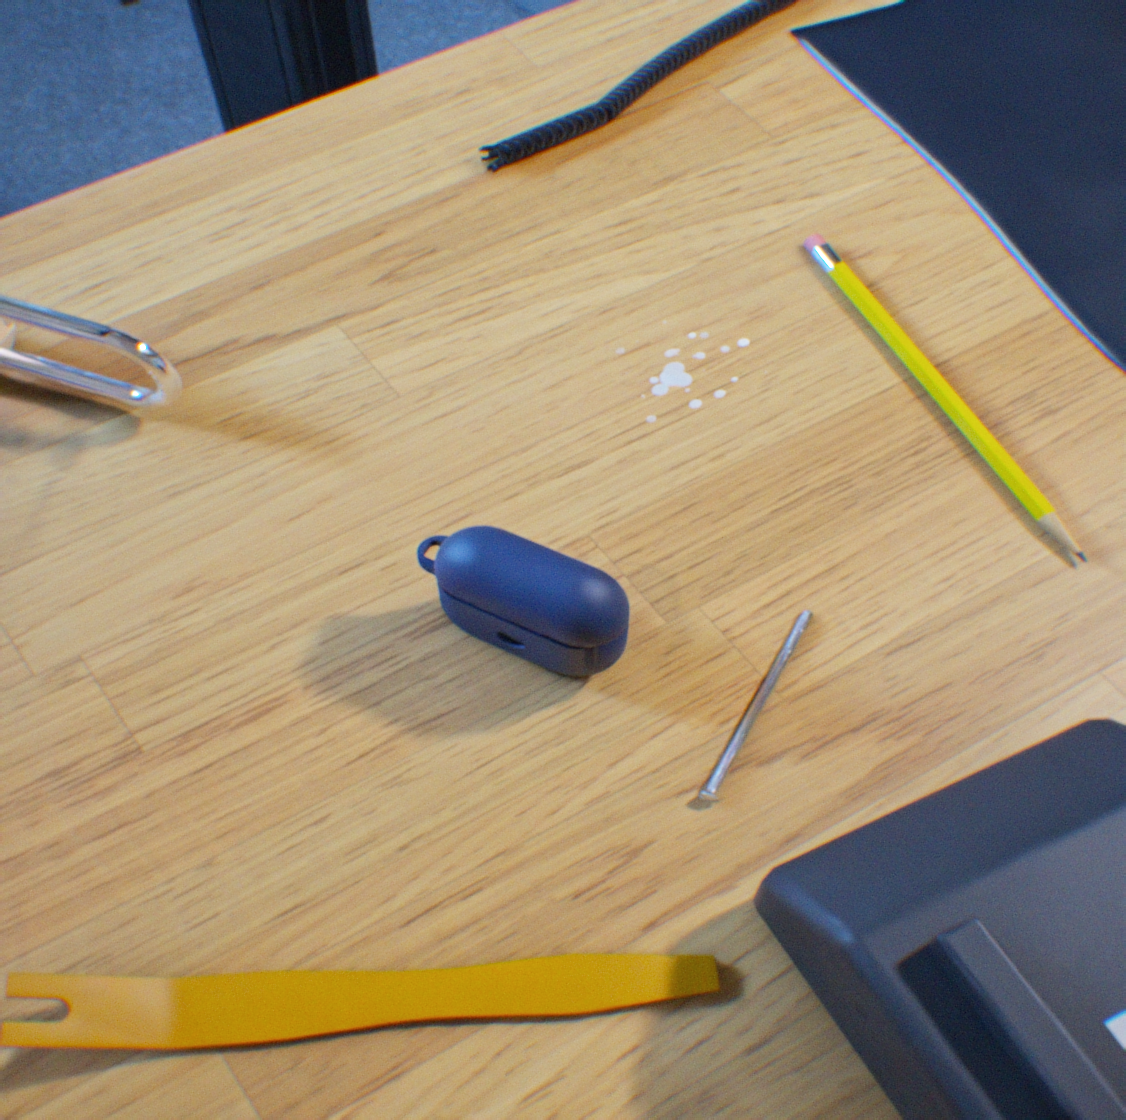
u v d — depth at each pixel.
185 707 0.450
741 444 0.501
